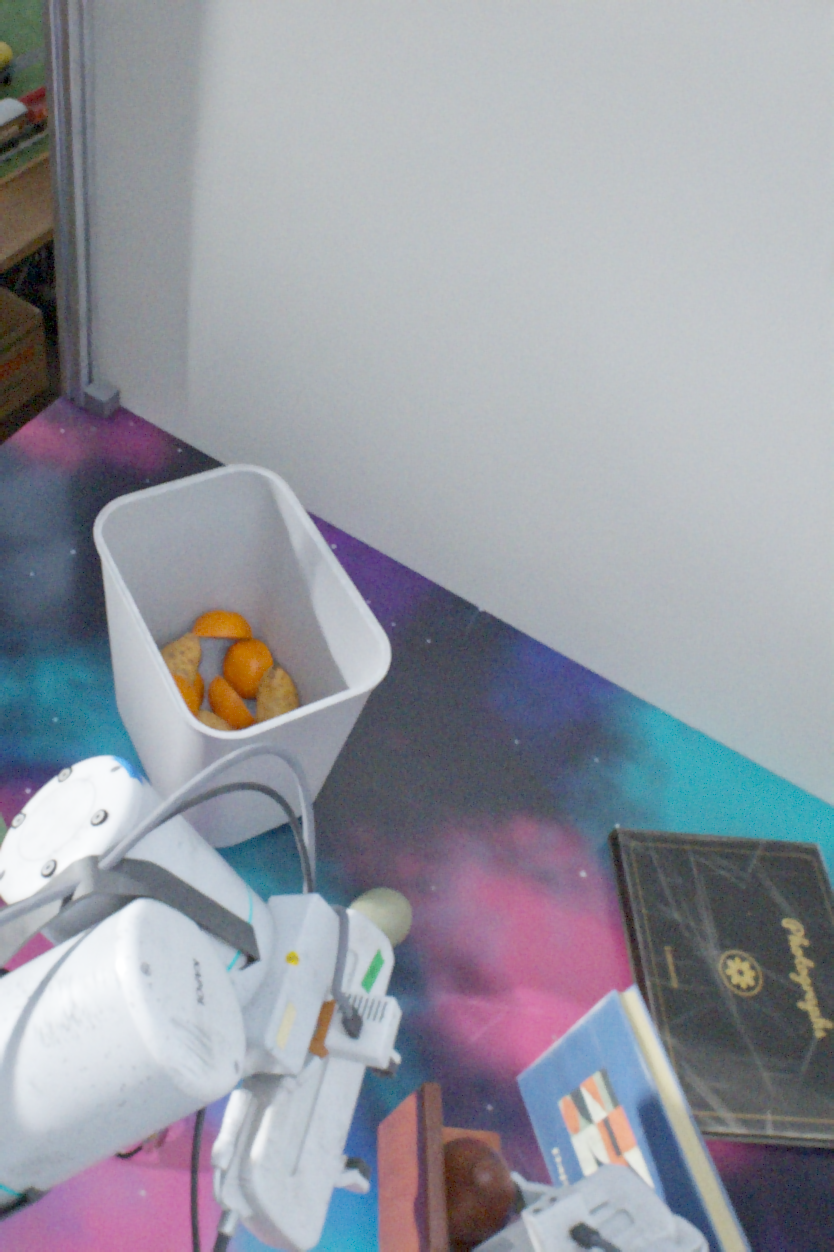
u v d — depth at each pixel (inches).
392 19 39.10
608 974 44.46
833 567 42.74
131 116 48.91
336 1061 27.63
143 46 46.13
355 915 29.26
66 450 60.24
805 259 36.10
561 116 37.79
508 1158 39.73
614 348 42.25
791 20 32.11
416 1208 28.45
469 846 47.47
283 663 48.91
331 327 49.93
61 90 48.65
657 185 37.38
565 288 41.84
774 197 35.45
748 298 38.01
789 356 38.46
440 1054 41.81
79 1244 36.73
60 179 51.85
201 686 49.93
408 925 43.23
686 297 39.28
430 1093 29.41
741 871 46.51
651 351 41.42
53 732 48.99
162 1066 19.37
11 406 105.93
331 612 42.77
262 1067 24.17
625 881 46.22
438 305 45.74
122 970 19.90
